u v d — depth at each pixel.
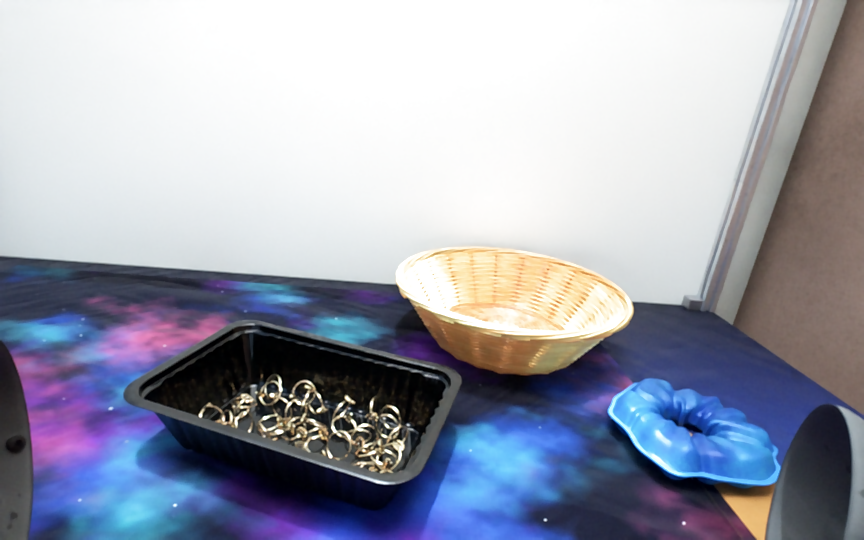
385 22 0.535
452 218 0.618
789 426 0.415
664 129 0.589
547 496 0.311
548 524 0.290
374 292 0.612
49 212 0.594
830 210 0.617
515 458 0.342
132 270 0.607
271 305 0.546
